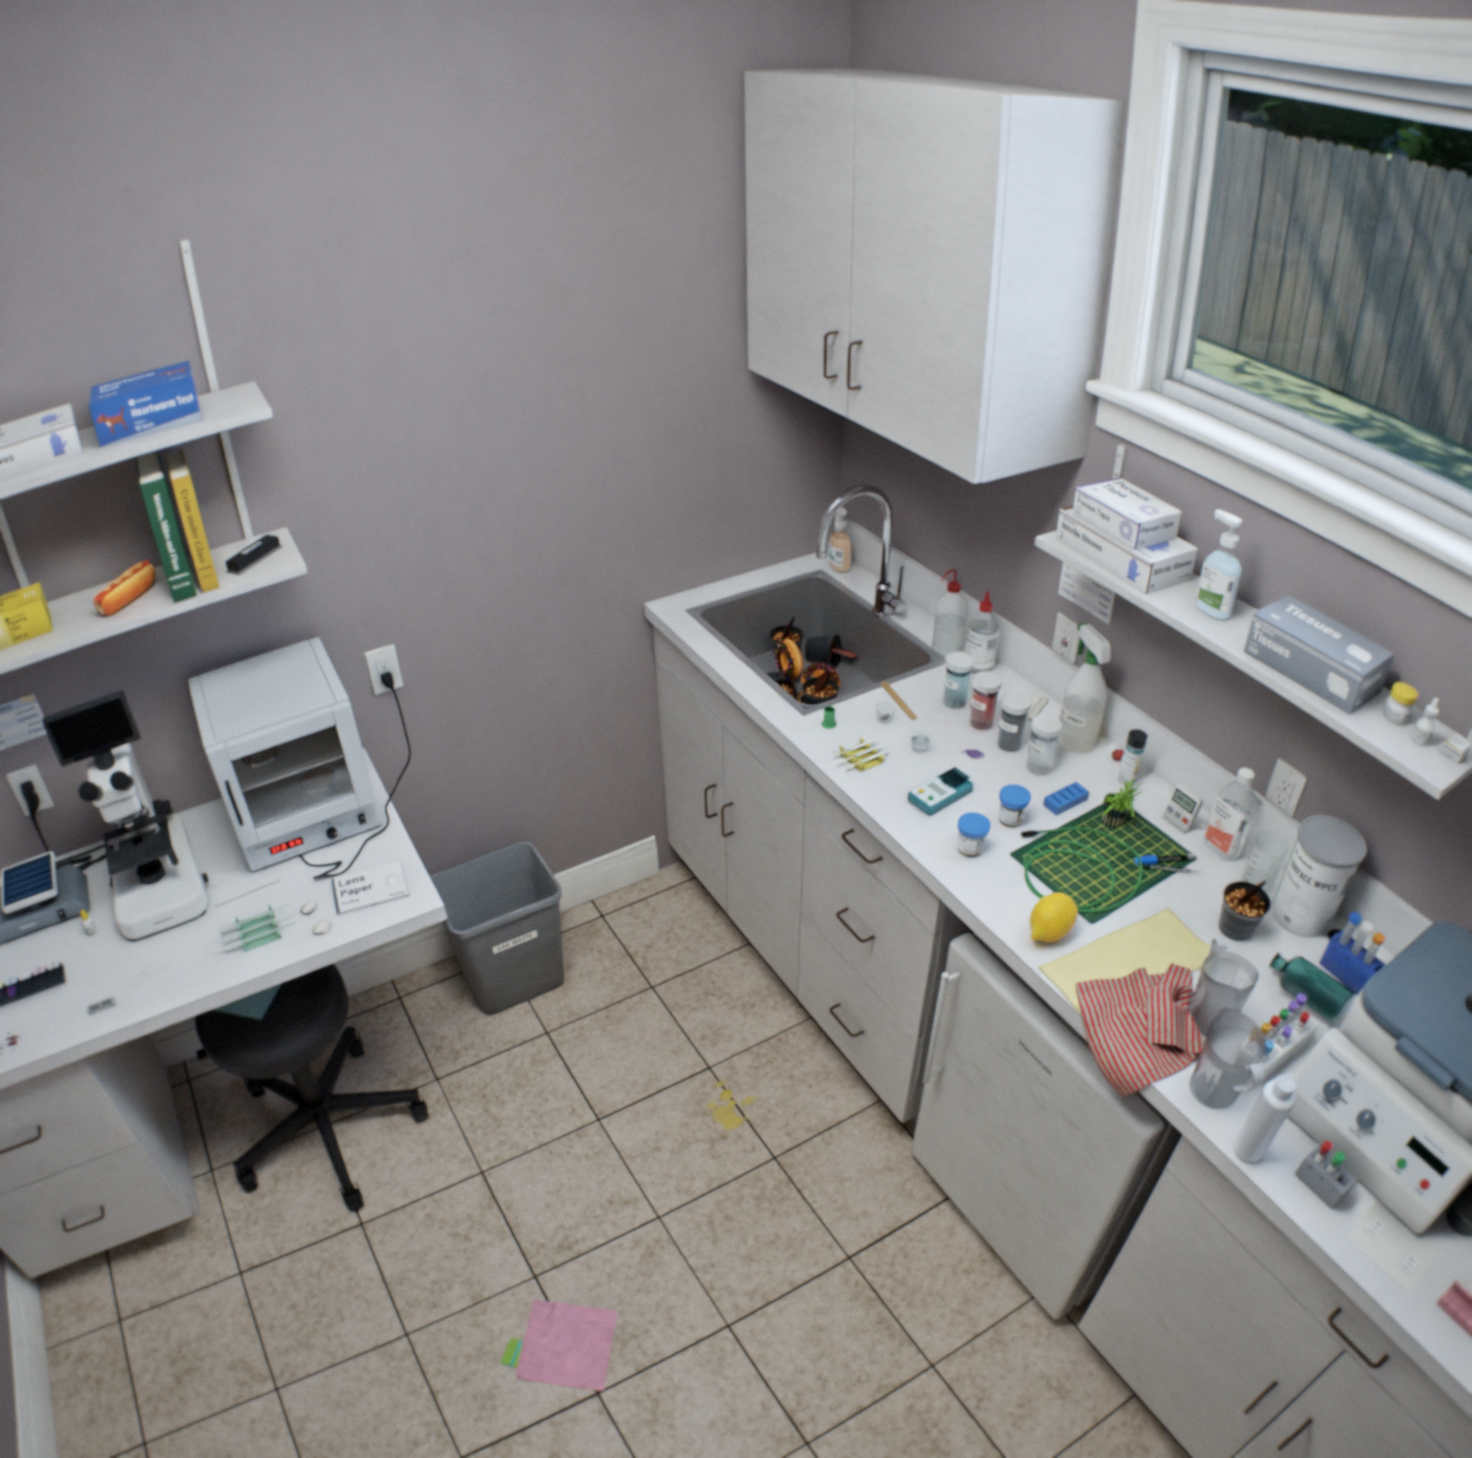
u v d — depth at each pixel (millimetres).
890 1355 2063
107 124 1542
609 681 2797
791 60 2129
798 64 2143
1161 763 2126
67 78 1469
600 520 2531
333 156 1785
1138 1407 1924
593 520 2521
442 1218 2331
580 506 2483
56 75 1458
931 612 2662
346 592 2283
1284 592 1744
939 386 1928
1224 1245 1519
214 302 1816
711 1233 2310
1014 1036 1884
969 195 1676
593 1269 2237
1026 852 1968
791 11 2062
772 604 2803
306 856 2207
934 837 2011
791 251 2174
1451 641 1476
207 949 1990
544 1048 2733
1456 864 1575
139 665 2102
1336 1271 1282
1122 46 1591
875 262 1954
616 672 2793
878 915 2207
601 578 2618
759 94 2060
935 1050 2162
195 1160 2420
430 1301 2162
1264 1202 1386
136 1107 2109
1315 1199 1362
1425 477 1485
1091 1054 1759
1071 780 2137
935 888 1939
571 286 2181
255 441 2003
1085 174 1686
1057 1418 1923
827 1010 2589
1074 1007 1677
